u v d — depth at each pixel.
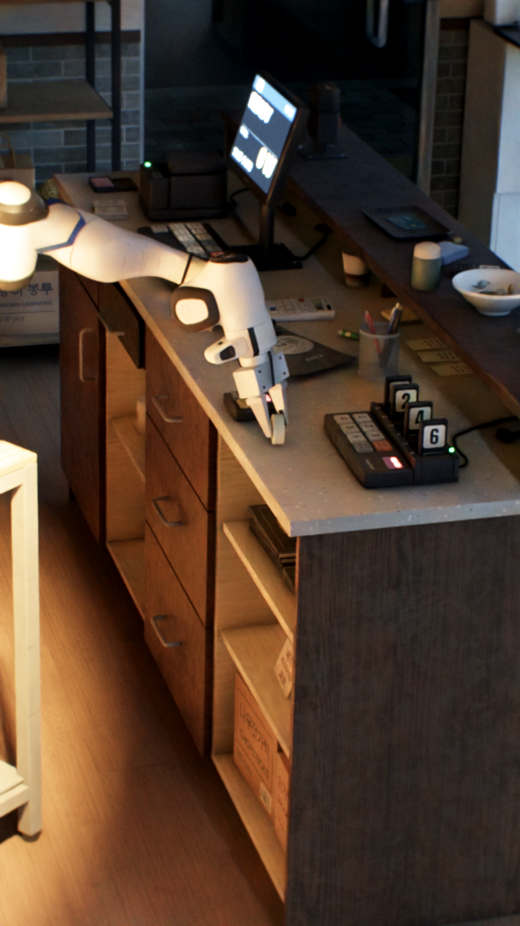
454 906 4.299
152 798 4.702
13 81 7.008
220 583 4.501
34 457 4.210
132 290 4.919
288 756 4.120
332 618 3.965
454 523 3.956
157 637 5.005
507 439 4.183
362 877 4.211
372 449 4.034
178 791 4.729
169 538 4.796
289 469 4.044
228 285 4.035
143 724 4.980
